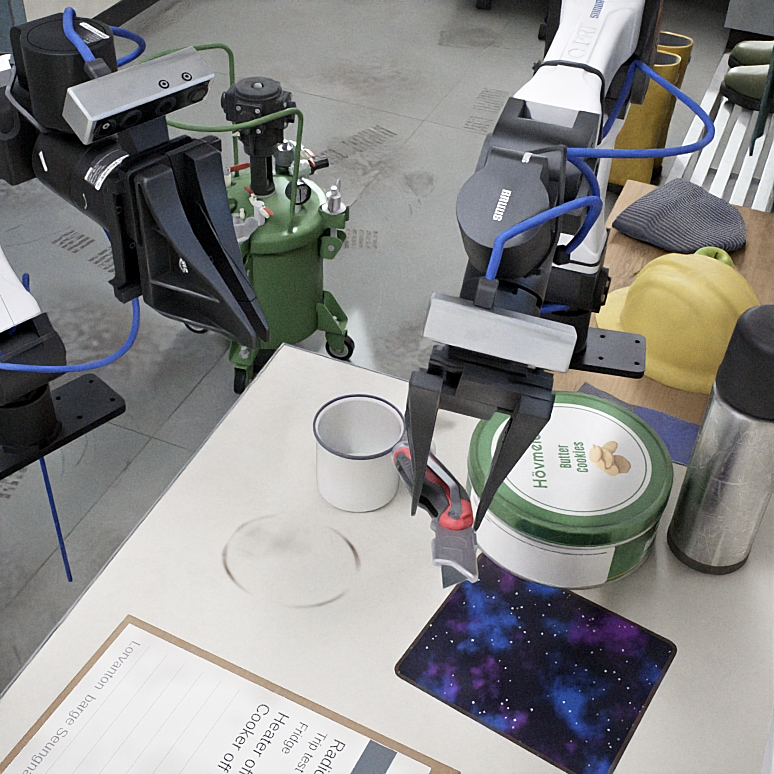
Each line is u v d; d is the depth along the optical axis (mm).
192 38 3593
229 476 1092
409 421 784
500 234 652
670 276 1660
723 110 2612
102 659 920
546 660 941
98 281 2566
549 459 1016
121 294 703
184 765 851
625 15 866
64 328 2430
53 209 2791
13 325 1005
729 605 994
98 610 964
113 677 908
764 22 3538
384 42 3625
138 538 1028
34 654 927
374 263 2664
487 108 3298
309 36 3639
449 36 3681
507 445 721
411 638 954
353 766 855
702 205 2004
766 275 1904
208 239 692
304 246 2149
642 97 958
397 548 1030
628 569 1008
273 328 2238
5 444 1087
